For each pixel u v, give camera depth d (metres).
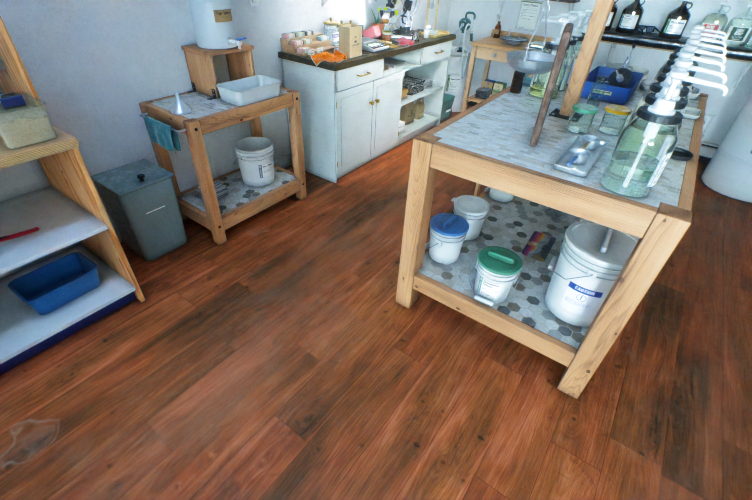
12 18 1.685
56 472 1.394
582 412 1.666
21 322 1.780
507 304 1.823
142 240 2.217
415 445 1.524
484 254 1.787
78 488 1.356
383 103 3.246
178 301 2.074
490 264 1.731
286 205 2.879
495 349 1.912
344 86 2.780
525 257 2.113
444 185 3.232
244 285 2.191
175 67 2.312
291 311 2.052
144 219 2.171
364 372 1.776
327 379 1.739
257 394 1.667
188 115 2.082
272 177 2.783
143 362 1.768
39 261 2.105
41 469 1.399
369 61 2.877
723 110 3.576
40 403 1.594
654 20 3.562
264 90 2.301
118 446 1.473
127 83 2.140
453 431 1.575
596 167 1.425
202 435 1.520
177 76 2.341
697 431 1.620
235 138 2.846
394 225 2.732
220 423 1.560
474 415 1.634
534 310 1.799
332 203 2.930
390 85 3.227
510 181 1.417
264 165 2.660
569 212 1.344
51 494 1.338
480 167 1.461
